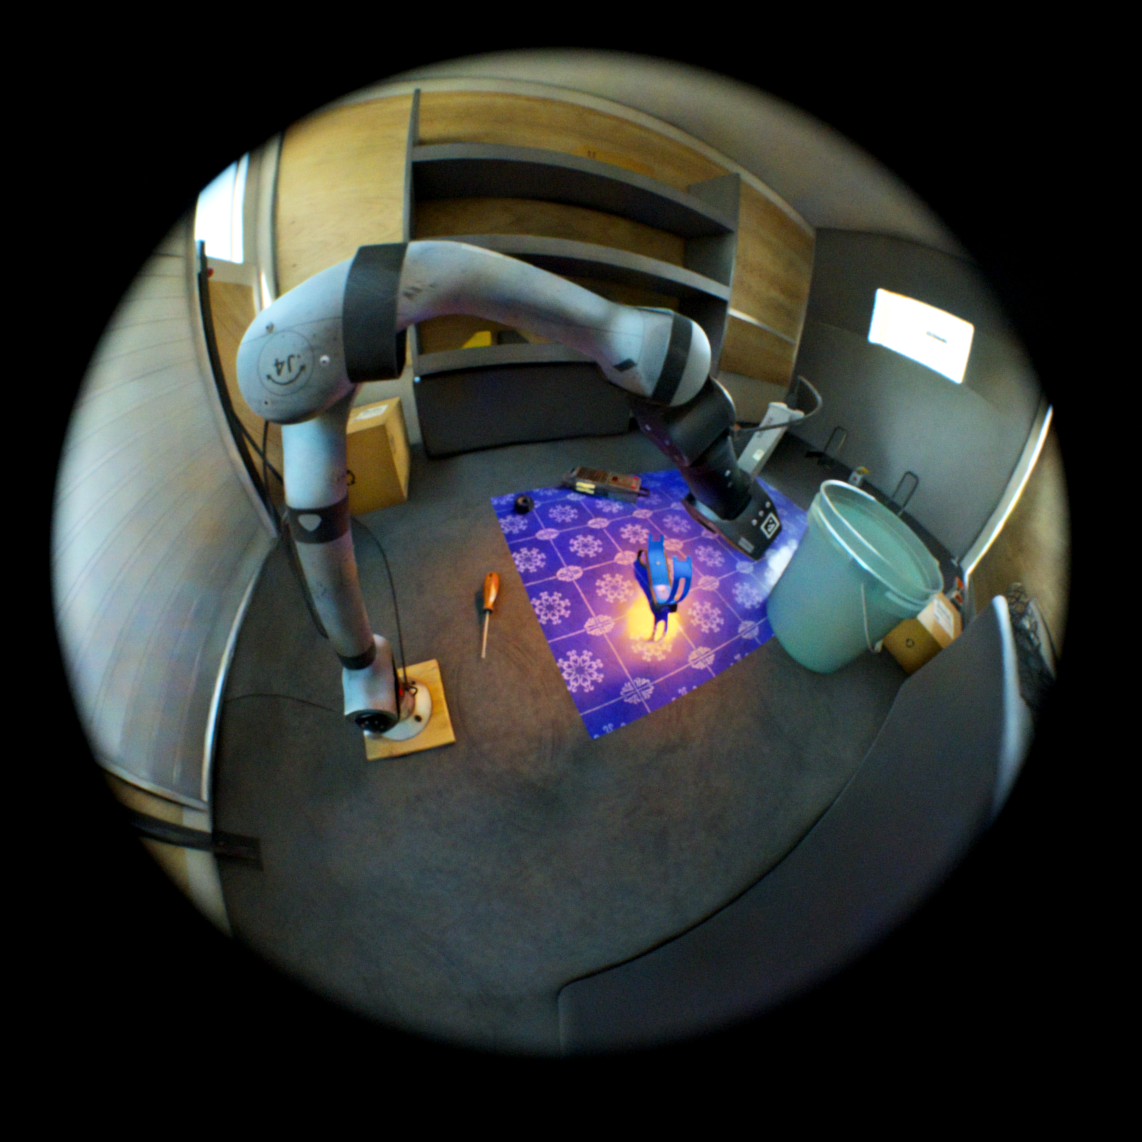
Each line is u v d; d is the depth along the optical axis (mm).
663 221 688
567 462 1012
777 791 272
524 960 118
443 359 733
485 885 201
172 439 218
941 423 650
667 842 247
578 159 349
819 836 170
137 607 133
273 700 332
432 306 102
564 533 708
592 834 263
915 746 149
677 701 406
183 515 274
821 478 1169
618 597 565
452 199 505
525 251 573
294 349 73
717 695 408
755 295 1113
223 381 350
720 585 591
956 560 673
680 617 529
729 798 281
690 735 363
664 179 561
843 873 80
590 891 201
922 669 279
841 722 328
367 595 540
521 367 911
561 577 601
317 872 149
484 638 469
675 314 135
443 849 232
